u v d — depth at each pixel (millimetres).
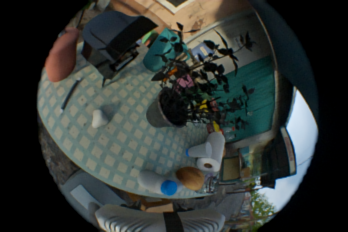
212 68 145
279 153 1078
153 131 289
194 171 280
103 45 94
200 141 509
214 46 134
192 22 944
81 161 89
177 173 271
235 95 1840
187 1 640
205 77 215
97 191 218
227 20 705
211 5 590
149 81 351
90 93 155
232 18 637
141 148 233
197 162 390
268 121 1987
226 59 1287
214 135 503
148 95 324
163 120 225
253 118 2120
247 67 1287
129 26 105
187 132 437
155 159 253
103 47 95
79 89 126
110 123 187
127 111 239
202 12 751
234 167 1441
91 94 157
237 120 212
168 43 260
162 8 771
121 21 89
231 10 539
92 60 109
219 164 329
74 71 107
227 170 1505
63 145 60
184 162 346
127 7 648
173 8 796
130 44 123
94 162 117
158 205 382
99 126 155
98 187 242
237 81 1584
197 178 256
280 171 768
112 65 155
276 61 765
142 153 229
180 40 128
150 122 275
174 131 368
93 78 166
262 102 1659
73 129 98
